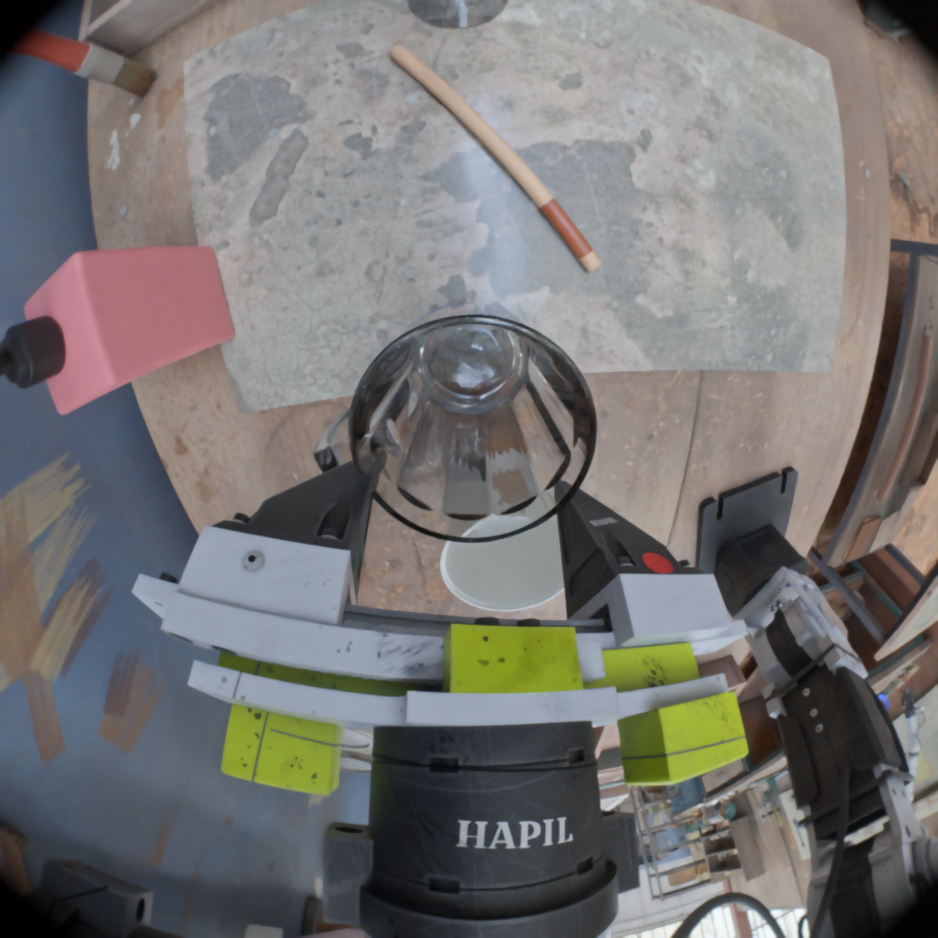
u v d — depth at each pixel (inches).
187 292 7.15
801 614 8.50
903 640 31.12
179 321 6.96
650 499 12.43
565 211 7.93
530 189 7.35
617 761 24.45
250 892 9.24
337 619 3.00
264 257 8.35
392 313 9.35
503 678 2.54
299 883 13.03
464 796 1.99
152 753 8.73
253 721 2.81
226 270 8.42
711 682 3.14
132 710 8.69
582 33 5.09
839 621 8.08
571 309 9.27
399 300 9.18
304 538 3.56
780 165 6.33
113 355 5.04
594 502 5.70
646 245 8.25
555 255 8.55
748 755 70.65
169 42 3.95
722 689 3.09
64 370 4.63
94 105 4.37
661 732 2.60
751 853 67.11
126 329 5.32
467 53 5.63
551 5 4.62
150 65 4.26
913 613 27.58
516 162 6.96
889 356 37.72
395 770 2.30
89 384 5.01
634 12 4.43
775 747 69.10
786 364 9.64
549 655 2.74
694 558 14.02
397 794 2.14
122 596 9.92
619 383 10.32
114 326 4.99
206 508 12.75
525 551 11.31
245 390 10.34
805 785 4.76
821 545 60.15
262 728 2.79
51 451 7.39
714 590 4.06
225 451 11.46
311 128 6.58
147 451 12.27
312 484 4.53
